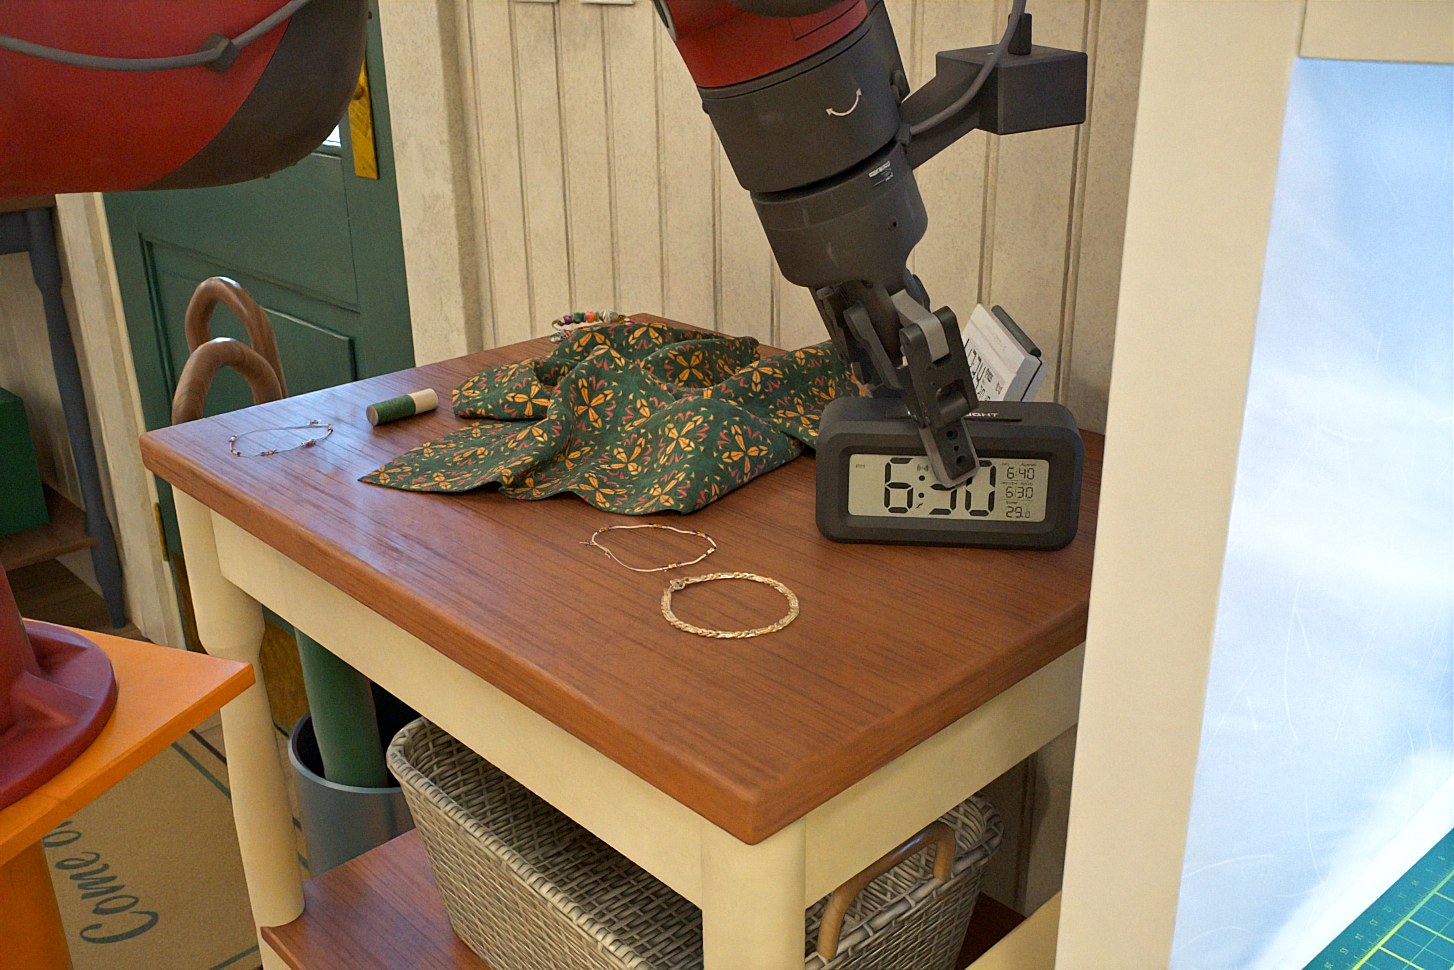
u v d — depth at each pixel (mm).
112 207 2051
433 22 1261
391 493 782
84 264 2151
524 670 596
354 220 1519
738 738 534
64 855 1839
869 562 686
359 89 1422
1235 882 474
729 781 509
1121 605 424
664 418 795
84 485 2362
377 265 1508
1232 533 393
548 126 1207
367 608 747
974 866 831
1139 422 402
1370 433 452
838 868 590
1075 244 849
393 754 947
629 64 1106
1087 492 770
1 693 600
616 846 620
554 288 1266
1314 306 392
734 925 547
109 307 2150
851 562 686
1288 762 480
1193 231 373
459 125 1299
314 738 1322
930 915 826
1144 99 374
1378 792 572
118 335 2171
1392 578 509
